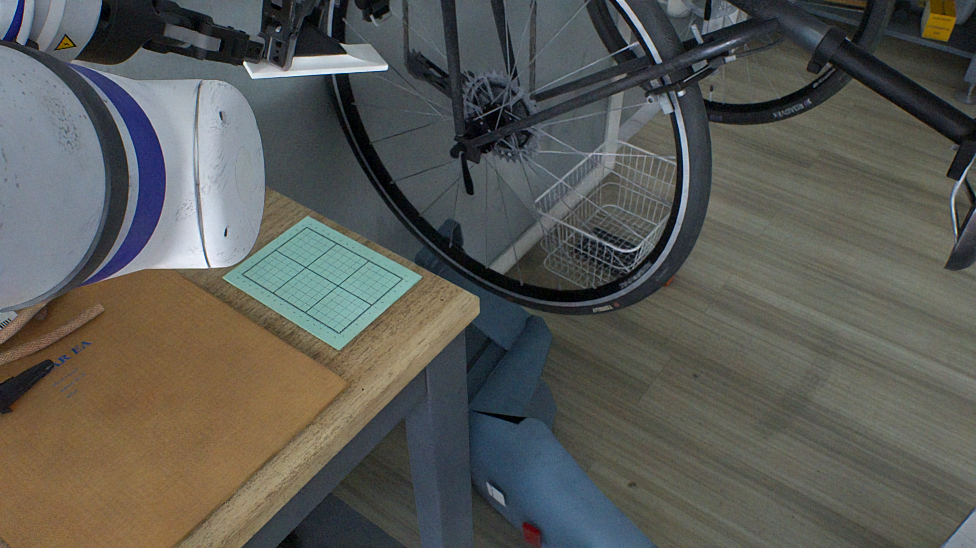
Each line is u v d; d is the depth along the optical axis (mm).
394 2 1378
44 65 281
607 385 1903
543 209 2251
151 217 333
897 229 2311
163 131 347
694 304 2096
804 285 2144
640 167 2541
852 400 1862
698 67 3000
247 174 426
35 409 747
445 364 885
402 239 1713
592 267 2173
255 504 678
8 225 230
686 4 1667
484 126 1111
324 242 922
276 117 1262
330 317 835
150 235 342
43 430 730
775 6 789
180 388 765
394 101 1493
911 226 2321
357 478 1723
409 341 813
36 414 743
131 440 721
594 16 1863
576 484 1355
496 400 1460
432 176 1708
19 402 753
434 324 830
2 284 245
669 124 2721
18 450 714
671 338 2010
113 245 309
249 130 430
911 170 2522
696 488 1697
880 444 1771
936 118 752
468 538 1201
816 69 798
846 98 2841
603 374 1928
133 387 766
